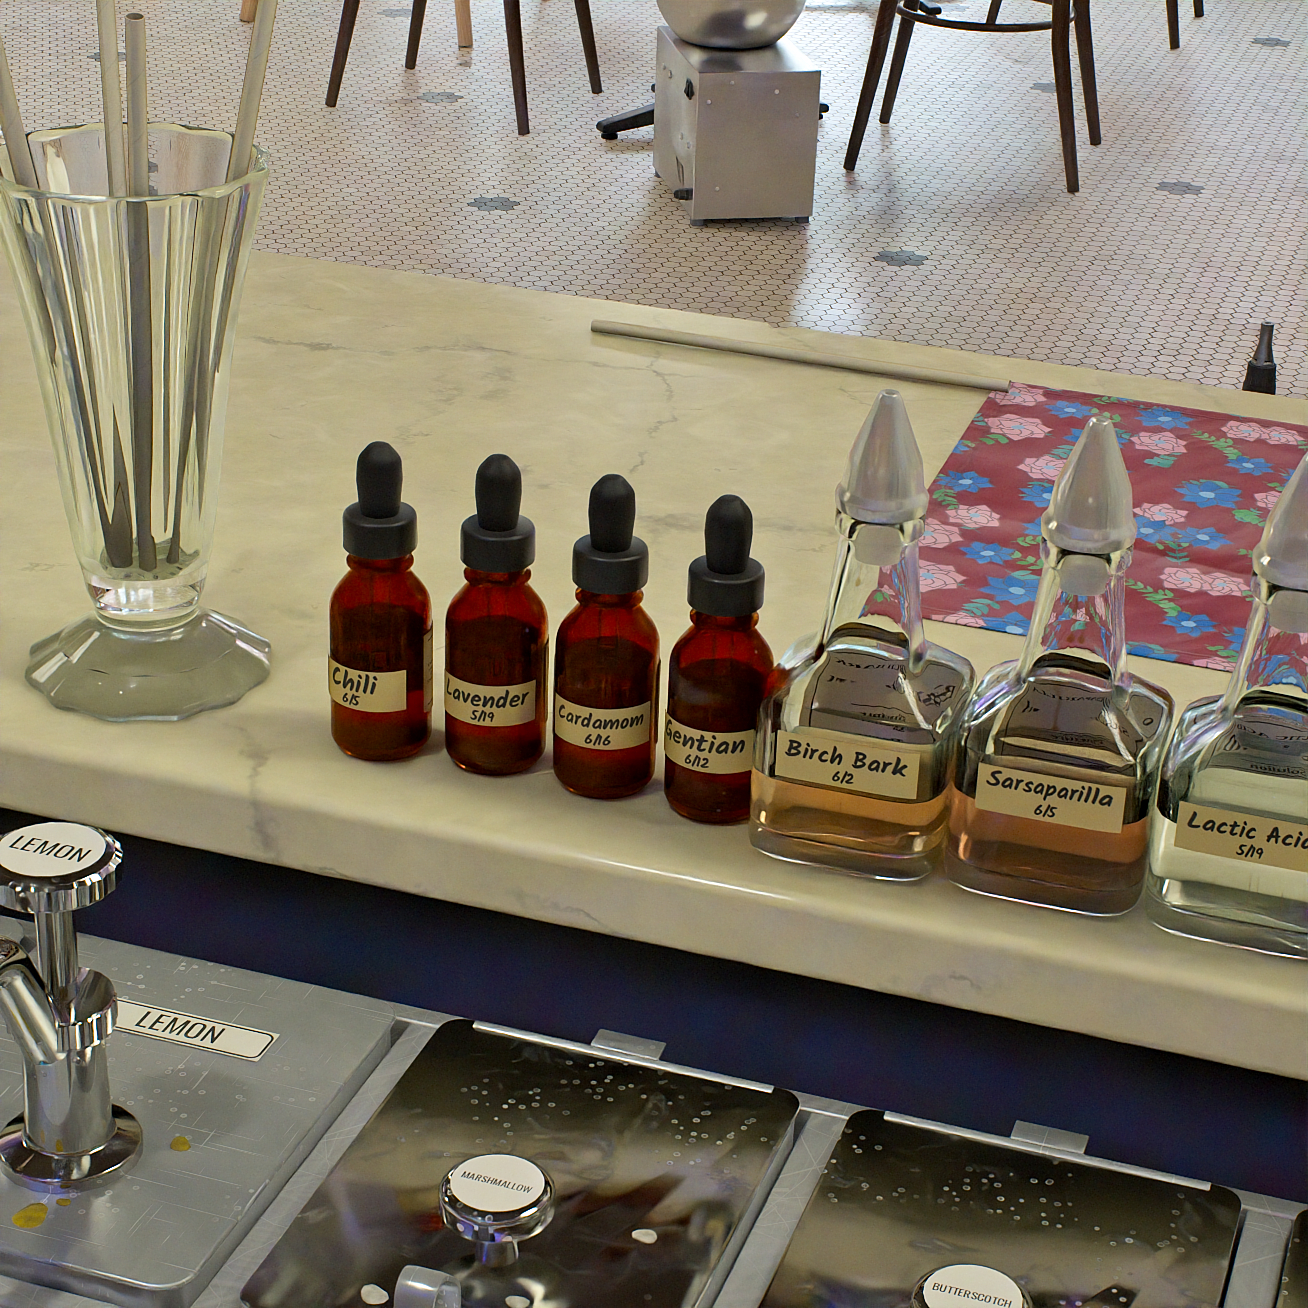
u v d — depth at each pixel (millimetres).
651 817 876
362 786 888
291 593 1019
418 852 872
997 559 1067
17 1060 846
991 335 4231
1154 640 1006
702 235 4641
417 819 871
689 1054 1264
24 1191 787
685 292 4367
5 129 846
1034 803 817
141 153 838
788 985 1231
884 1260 772
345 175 4889
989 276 4494
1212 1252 780
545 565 1050
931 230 4711
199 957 1335
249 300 1316
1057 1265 772
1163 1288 765
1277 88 5687
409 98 5379
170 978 890
